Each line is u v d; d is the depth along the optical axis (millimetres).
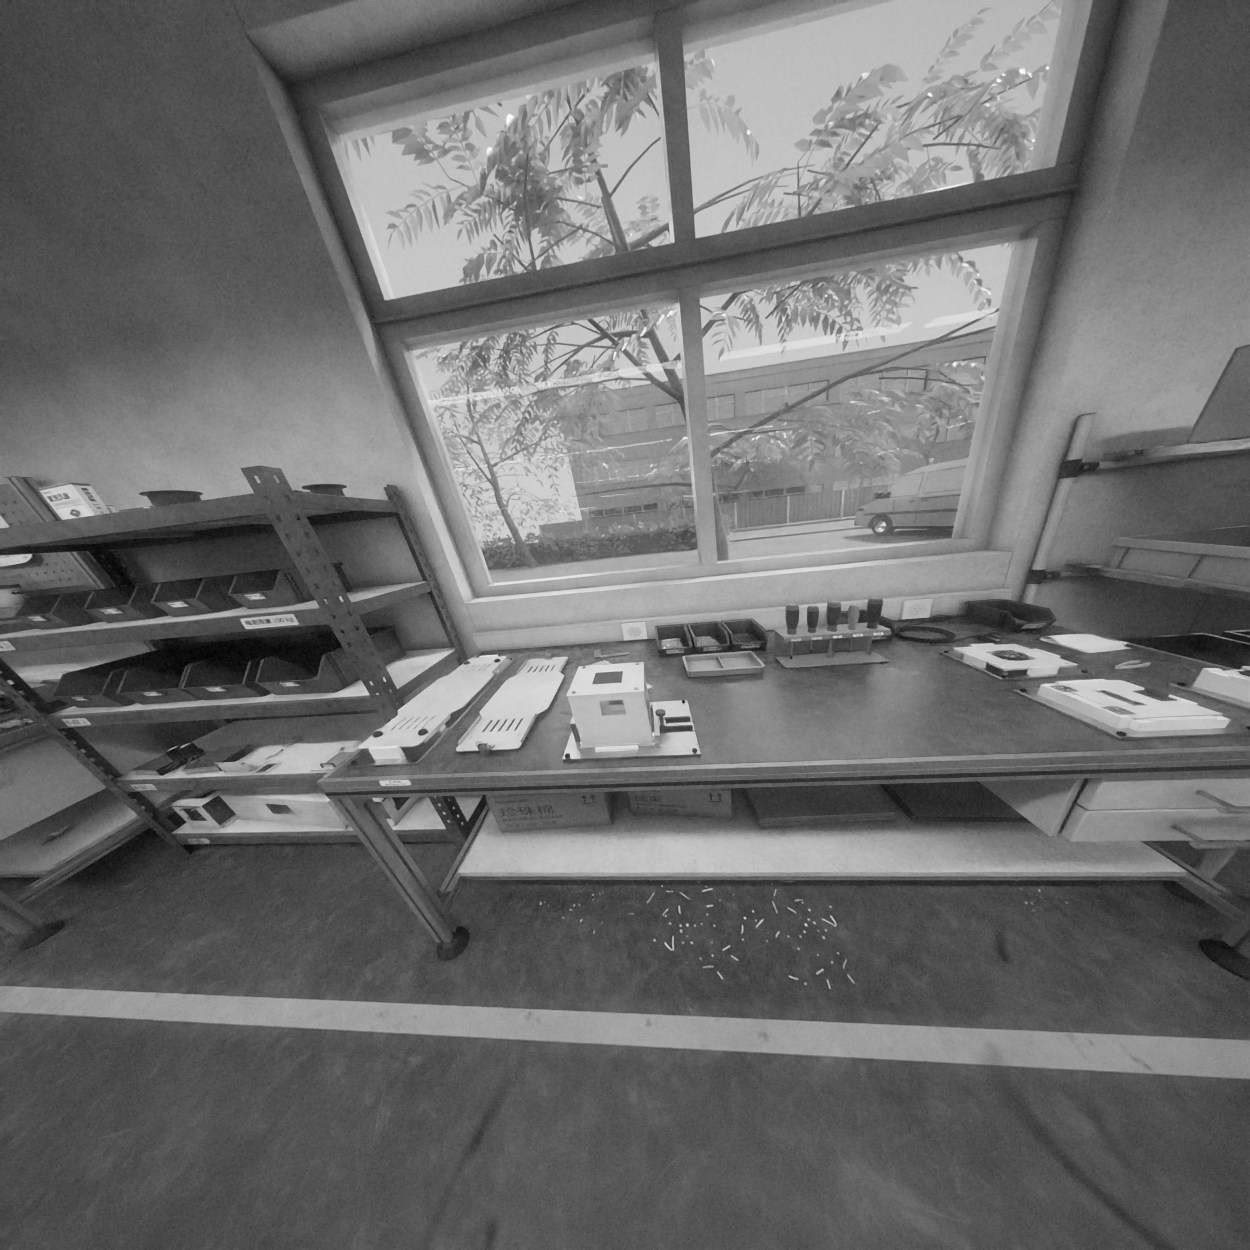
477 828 1136
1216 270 808
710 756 620
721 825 1026
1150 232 790
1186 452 822
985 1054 660
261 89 789
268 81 798
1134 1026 674
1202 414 766
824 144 2308
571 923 959
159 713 1038
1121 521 1038
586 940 916
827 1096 634
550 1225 544
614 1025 754
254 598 948
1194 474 977
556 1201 563
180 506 765
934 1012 721
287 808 1394
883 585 1165
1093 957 776
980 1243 497
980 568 1122
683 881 1036
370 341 1004
